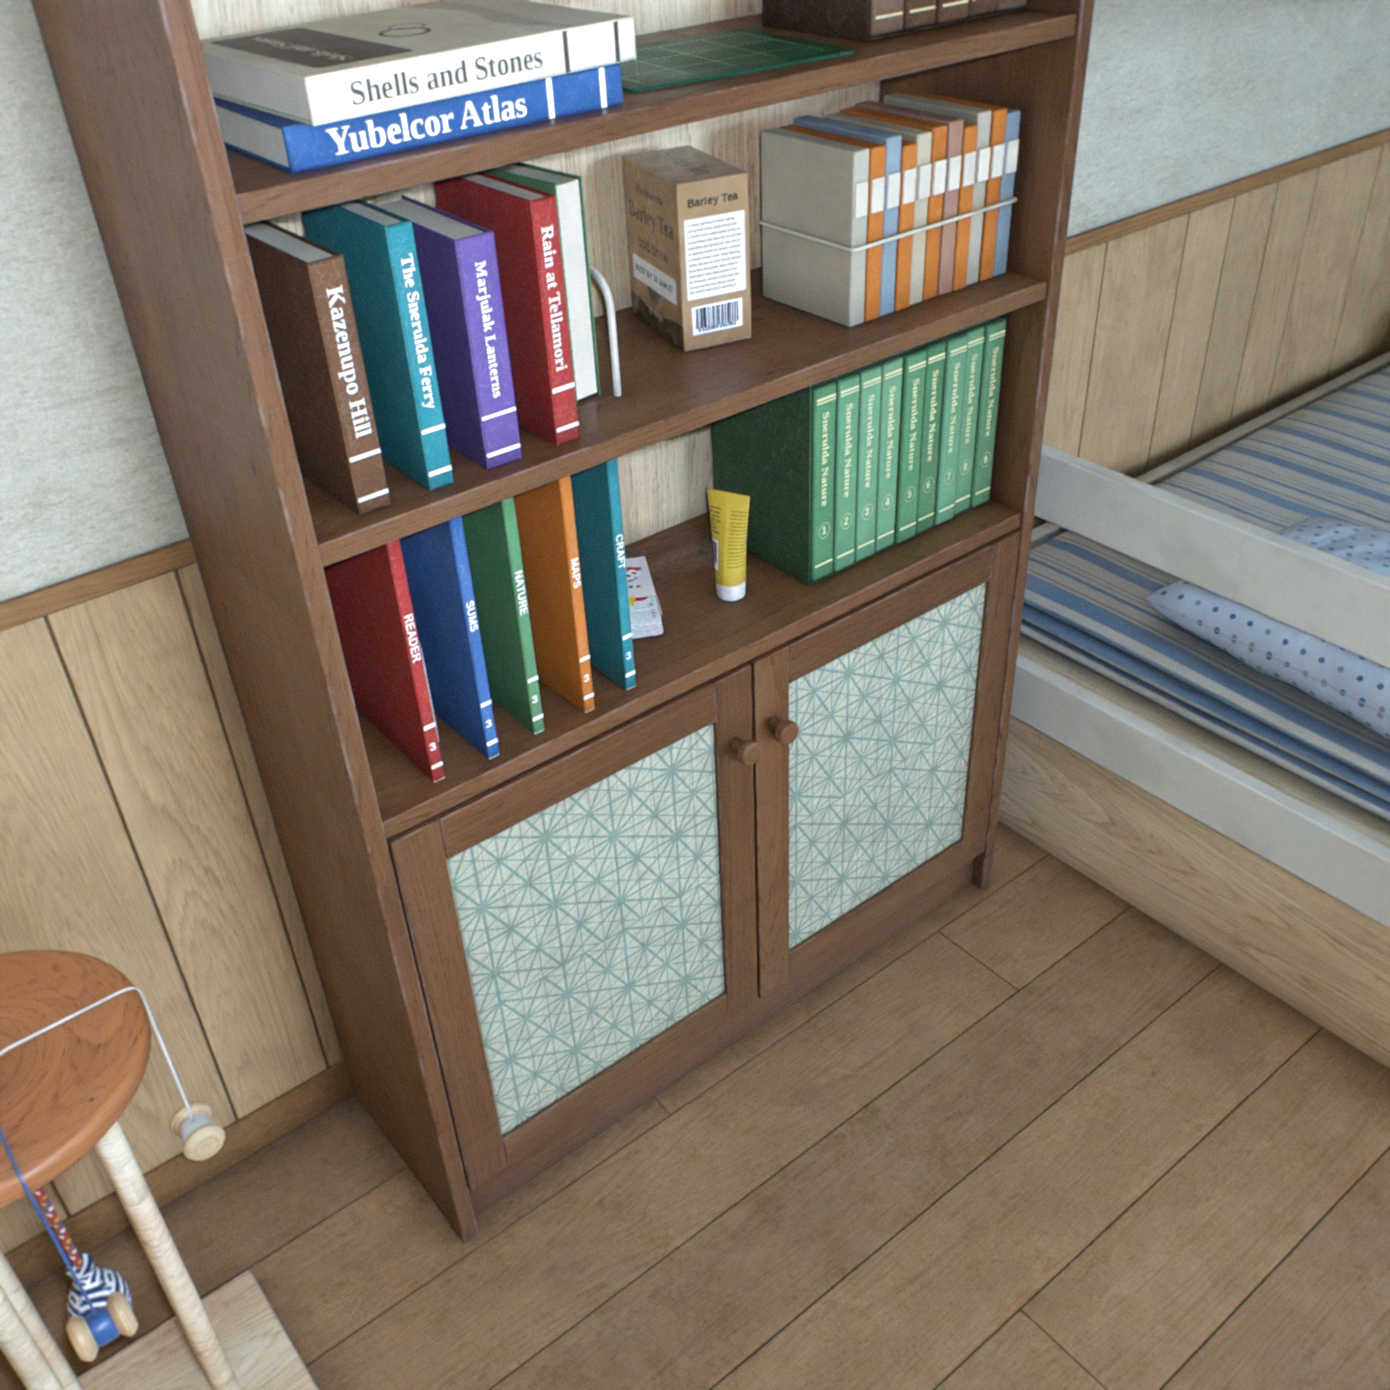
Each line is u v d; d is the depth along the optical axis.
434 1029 1.392
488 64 0.991
